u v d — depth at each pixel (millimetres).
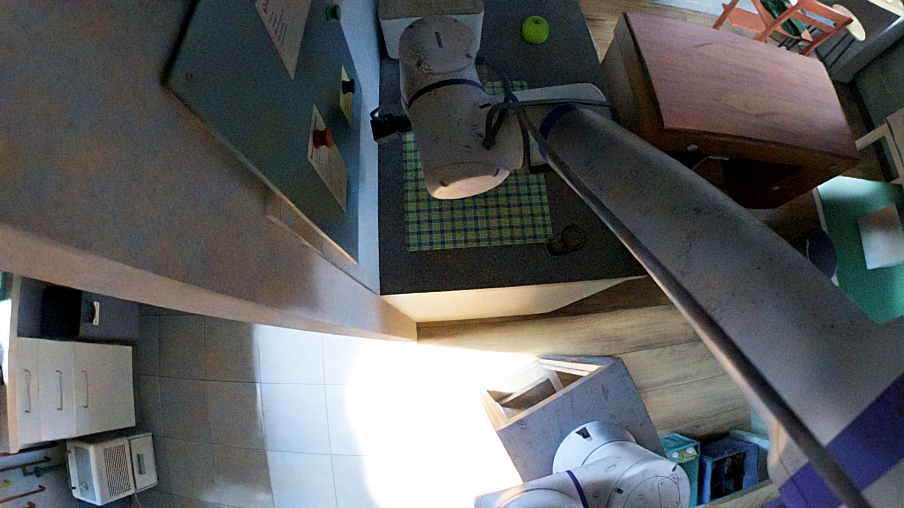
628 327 1728
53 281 164
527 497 481
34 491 1038
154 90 168
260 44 274
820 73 1225
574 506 465
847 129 1159
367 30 801
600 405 806
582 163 349
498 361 1703
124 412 1434
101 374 1328
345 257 581
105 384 1342
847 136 1150
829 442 103
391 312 1050
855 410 98
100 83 125
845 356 116
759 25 1711
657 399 1651
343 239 551
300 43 369
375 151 893
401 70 486
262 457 1597
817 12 1141
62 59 99
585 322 1736
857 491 67
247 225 293
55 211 106
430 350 1715
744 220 203
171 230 192
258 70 276
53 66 96
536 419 802
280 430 1629
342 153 562
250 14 249
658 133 1155
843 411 102
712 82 1175
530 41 986
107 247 139
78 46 107
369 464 1601
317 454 1608
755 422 1564
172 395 1651
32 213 94
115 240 145
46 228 102
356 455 1612
